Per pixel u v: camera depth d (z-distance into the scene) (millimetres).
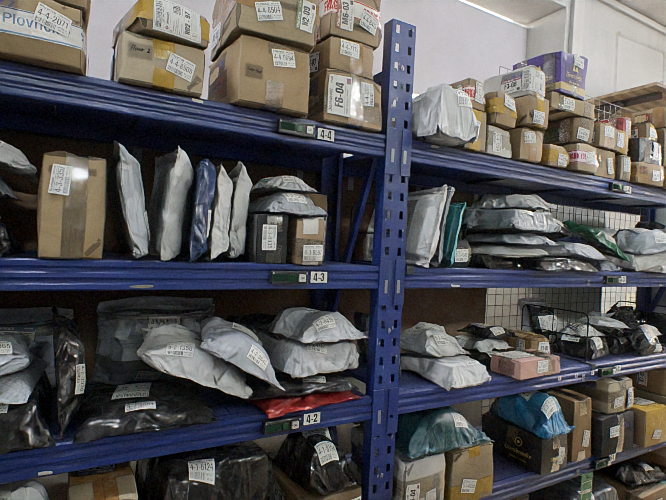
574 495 1730
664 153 1926
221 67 1083
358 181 1679
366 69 1194
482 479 1429
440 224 1356
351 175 1613
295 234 1120
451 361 1416
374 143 1224
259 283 1081
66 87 874
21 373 898
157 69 924
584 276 1713
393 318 1274
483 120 1392
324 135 1149
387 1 2504
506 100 1410
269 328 1275
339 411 1203
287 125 1082
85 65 925
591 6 2941
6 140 1160
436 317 1889
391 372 1278
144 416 964
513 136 1506
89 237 896
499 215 1536
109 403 1015
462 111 1277
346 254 1461
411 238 1367
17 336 977
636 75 3223
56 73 865
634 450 1922
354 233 1432
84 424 931
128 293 1312
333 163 1621
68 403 911
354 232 1431
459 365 1388
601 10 2995
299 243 1118
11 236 987
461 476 1385
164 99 965
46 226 861
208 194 1003
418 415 1407
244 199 1095
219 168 1055
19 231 1180
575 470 1722
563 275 1651
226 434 1055
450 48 2739
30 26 808
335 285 1181
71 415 917
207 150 1361
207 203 1002
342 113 1145
